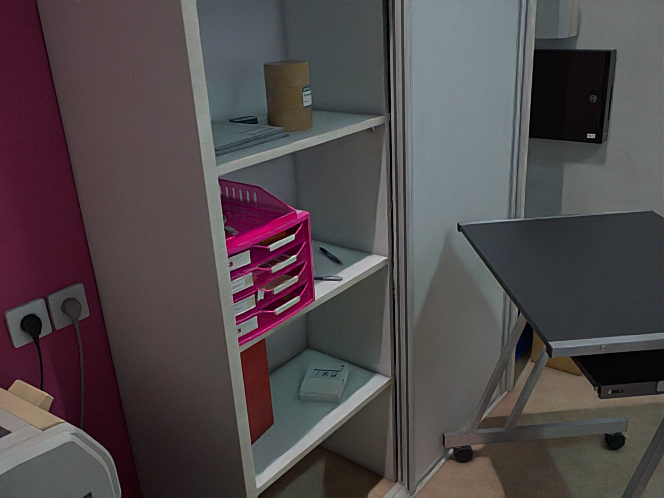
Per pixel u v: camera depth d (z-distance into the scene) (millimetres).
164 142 1105
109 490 1097
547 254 1548
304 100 1457
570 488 1976
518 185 2157
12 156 1242
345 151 1726
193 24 990
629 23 2393
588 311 1271
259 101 1708
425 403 1949
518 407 2042
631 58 2427
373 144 1660
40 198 1303
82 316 1416
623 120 2517
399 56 1502
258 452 1619
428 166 1684
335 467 2123
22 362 1342
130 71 1100
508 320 2326
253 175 1744
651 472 1264
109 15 1086
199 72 1017
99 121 1211
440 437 2086
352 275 1653
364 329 1902
